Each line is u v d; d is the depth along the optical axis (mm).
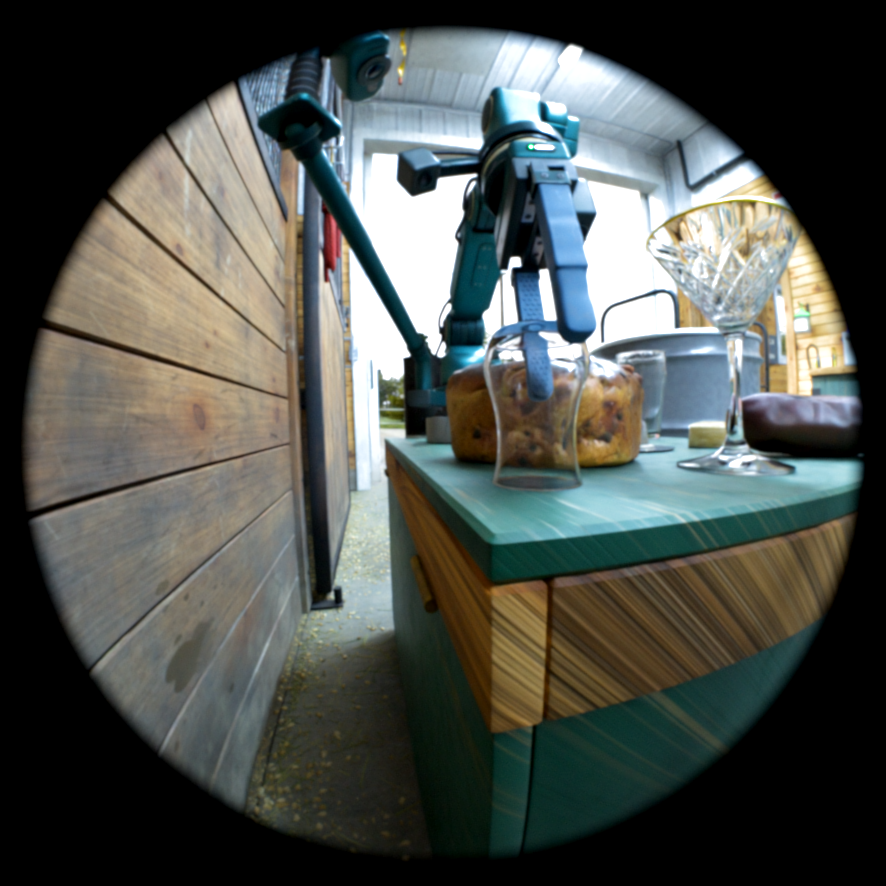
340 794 506
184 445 436
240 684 549
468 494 188
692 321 3671
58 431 226
